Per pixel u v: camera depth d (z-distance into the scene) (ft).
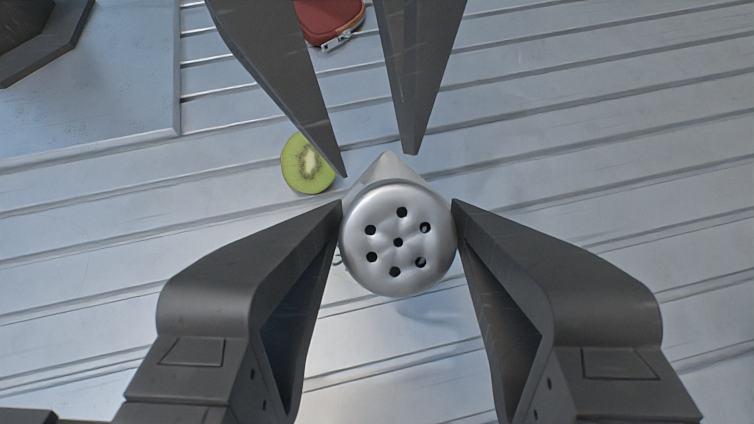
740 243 1.118
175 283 0.251
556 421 0.221
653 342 0.221
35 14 1.420
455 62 1.450
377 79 1.418
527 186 1.212
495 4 1.591
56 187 1.237
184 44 1.516
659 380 0.207
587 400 0.200
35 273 1.111
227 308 0.239
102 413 0.905
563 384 0.212
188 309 0.242
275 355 0.341
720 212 1.162
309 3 1.497
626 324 0.221
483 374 0.976
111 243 1.191
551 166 1.243
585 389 0.205
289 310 0.371
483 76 1.417
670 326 1.019
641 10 1.564
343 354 1.002
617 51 1.464
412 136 0.423
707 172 1.227
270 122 1.371
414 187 0.399
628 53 1.469
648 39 1.490
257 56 0.317
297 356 0.340
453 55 1.466
